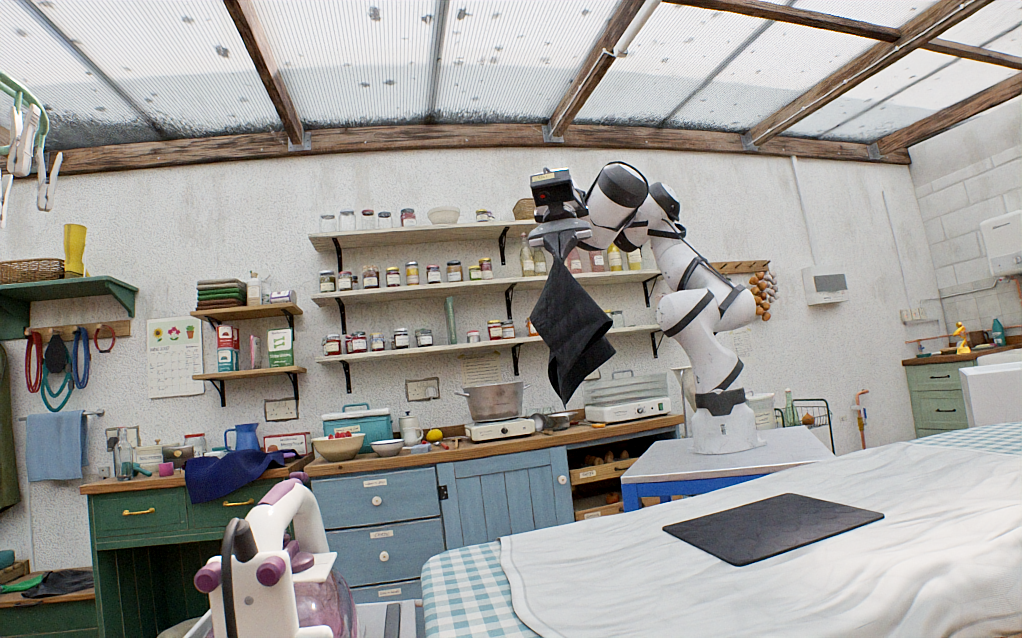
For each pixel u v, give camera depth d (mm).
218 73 1809
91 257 2128
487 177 2627
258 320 2266
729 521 537
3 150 466
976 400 1633
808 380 2873
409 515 1761
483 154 2644
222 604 267
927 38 1775
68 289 1938
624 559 486
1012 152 2679
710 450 1054
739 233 2924
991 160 2813
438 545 1764
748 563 416
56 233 2104
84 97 1774
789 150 3081
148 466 1860
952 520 411
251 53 1566
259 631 269
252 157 2349
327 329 2331
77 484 1963
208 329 2207
